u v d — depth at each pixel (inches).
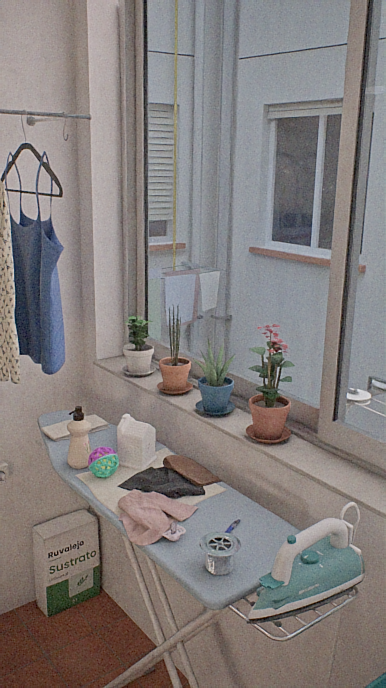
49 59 82.47
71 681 85.22
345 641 60.43
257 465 66.93
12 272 62.38
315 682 64.86
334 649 57.33
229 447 70.37
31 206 85.55
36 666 87.63
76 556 97.45
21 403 91.42
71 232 90.05
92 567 100.02
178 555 54.39
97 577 101.23
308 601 48.49
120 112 86.14
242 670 75.11
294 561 49.80
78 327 94.30
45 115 69.73
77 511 100.69
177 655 87.24
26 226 74.77
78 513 100.10
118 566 97.86
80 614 97.82
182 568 52.66
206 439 73.68
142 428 69.13
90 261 89.76
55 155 85.97
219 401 72.46
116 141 86.77
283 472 63.80
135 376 85.77
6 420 90.58
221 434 71.19
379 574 55.72
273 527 58.84
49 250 66.97
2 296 63.39
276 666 69.69
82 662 88.47
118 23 83.02
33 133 83.42
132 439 68.83
